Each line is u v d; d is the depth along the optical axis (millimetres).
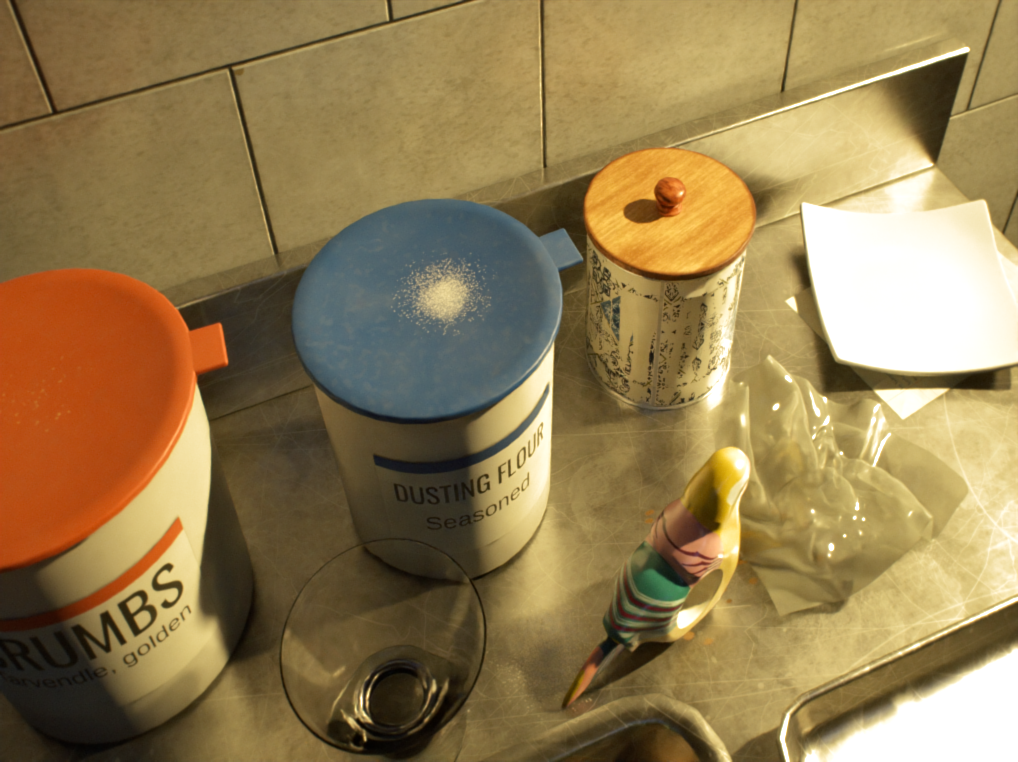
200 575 553
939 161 910
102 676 535
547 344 549
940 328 749
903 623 613
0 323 547
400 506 585
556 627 620
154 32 567
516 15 650
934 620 614
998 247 810
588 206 677
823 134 796
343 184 677
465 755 574
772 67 763
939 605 620
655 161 703
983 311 757
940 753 562
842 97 779
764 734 574
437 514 586
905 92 804
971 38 829
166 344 532
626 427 713
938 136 853
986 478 675
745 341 759
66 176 598
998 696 581
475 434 546
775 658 602
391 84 645
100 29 554
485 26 646
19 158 580
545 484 650
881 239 809
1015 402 714
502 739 578
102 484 478
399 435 539
